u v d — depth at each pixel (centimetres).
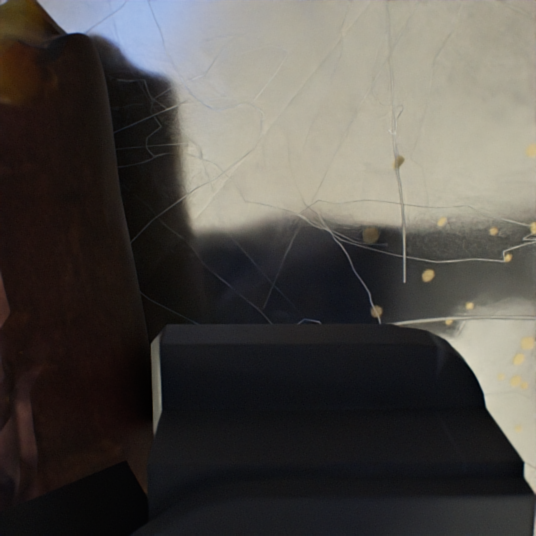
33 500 6.4
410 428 6.9
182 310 17.4
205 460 6.4
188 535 6.1
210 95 16.9
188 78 16.9
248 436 6.8
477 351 16.7
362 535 6.1
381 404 7.4
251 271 17.1
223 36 16.7
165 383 7.3
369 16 16.3
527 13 16.0
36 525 6.3
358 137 16.6
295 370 7.3
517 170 16.3
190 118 17.0
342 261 16.9
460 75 16.2
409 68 16.3
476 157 16.4
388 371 7.3
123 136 17.2
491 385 16.8
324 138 16.7
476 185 16.4
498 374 16.7
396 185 16.6
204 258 17.2
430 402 7.4
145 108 17.1
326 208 16.8
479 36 16.1
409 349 7.2
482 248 16.5
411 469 6.3
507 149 16.3
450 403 7.4
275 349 7.2
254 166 16.9
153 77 17.0
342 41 16.5
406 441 6.7
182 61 16.9
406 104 16.4
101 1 17.0
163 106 17.0
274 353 7.2
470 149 16.4
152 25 16.9
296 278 17.0
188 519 6.1
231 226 17.1
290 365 7.2
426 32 16.2
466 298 16.6
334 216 16.8
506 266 16.5
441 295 16.7
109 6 17.0
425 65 16.3
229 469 6.3
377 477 6.3
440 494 6.1
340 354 7.2
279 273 17.1
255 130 16.8
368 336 7.4
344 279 16.9
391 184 16.6
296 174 16.8
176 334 7.5
